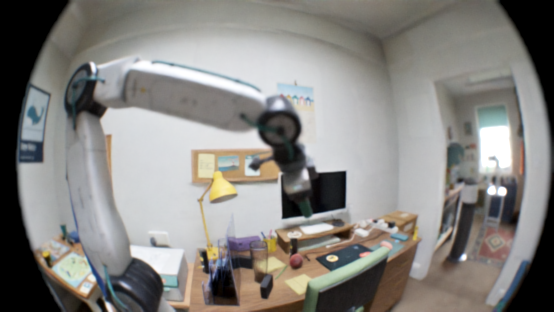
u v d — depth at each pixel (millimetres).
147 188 912
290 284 674
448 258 1280
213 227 1066
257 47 1160
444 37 854
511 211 961
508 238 685
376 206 1561
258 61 1165
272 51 1201
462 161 2658
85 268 337
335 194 1176
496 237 968
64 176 562
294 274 768
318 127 1327
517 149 1008
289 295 604
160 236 902
